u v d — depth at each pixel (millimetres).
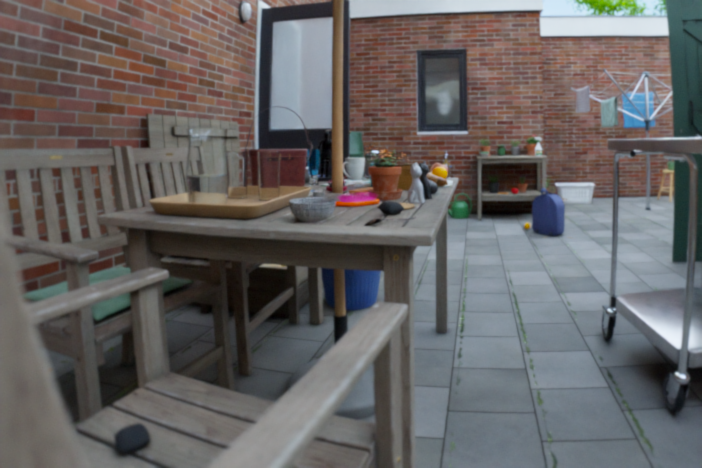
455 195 5394
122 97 2100
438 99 5542
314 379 427
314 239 799
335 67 1465
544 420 1218
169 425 605
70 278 856
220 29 3059
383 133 5554
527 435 1149
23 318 140
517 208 5279
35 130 1576
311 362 1545
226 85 3153
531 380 1471
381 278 2790
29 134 1547
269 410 364
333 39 1474
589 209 5413
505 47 5378
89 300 613
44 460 140
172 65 2521
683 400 1128
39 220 1577
